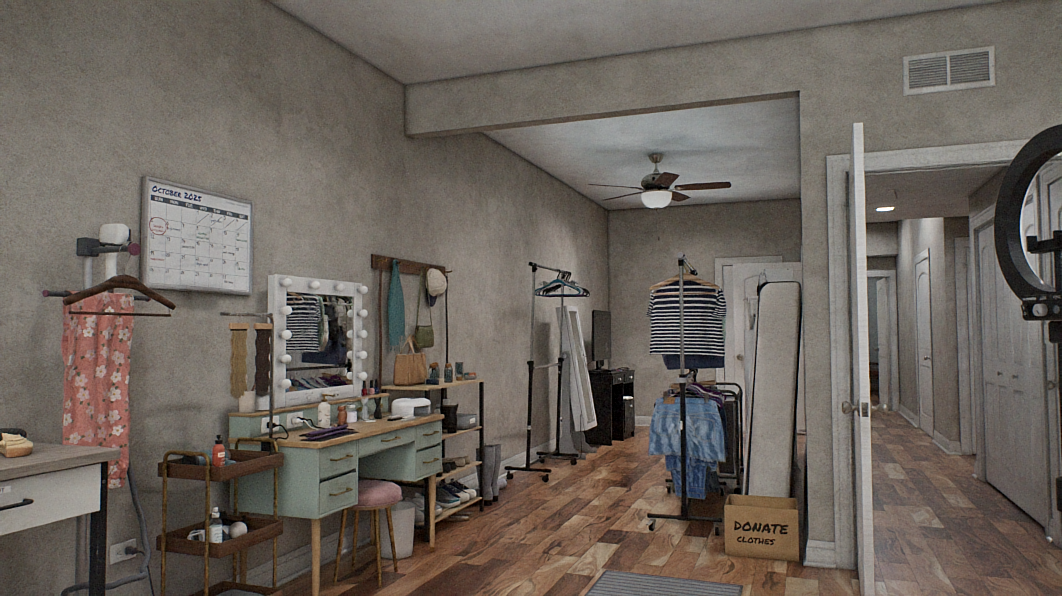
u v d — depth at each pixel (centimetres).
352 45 414.3
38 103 249.0
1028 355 472.4
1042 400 432.9
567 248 806.3
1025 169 138.3
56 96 255.1
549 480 602.6
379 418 389.4
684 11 372.0
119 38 279.3
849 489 376.7
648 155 672.9
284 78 368.4
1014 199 142.4
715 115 551.2
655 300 496.8
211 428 318.7
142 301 286.7
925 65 372.9
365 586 352.3
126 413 257.3
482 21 383.0
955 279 728.9
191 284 307.8
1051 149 131.3
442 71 456.1
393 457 389.1
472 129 467.8
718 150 657.7
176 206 301.2
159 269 292.7
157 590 290.6
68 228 258.3
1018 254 142.1
